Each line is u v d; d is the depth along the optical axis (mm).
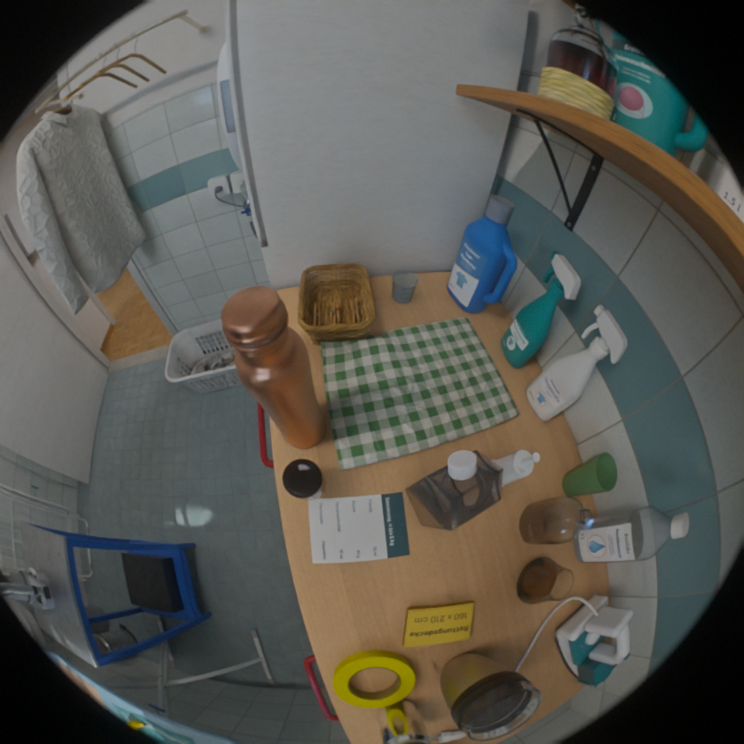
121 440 1217
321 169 393
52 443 745
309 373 266
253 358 206
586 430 381
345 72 229
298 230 500
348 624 257
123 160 494
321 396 461
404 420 434
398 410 445
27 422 559
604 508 306
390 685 185
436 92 270
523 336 445
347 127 327
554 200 344
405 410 445
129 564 648
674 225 119
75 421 1009
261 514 1109
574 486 326
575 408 412
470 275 510
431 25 138
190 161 655
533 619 228
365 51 194
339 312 558
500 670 131
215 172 741
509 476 315
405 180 441
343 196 454
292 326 545
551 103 107
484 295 528
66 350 979
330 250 564
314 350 513
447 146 375
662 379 201
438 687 174
